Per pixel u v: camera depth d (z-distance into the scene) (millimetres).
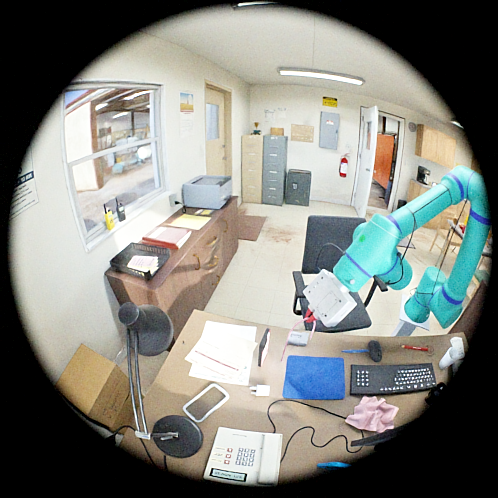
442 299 691
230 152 3275
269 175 3842
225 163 3374
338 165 3991
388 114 3090
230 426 509
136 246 1400
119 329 1351
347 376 652
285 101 3588
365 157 3382
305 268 1478
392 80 1643
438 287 769
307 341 818
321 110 3505
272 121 3872
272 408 571
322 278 572
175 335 1356
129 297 1240
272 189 3964
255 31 1109
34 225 634
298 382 653
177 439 428
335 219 1324
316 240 1381
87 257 1044
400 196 3875
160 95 1398
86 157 925
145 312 428
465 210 2901
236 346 802
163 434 349
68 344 840
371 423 435
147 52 988
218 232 1970
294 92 3441
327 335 836
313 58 1680
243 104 3410
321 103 3426
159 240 1438
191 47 1382
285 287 2201
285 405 578
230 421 526
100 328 1149
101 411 644
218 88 2409
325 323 512
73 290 932
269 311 1923
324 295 548
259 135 3526
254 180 3959
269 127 3953
